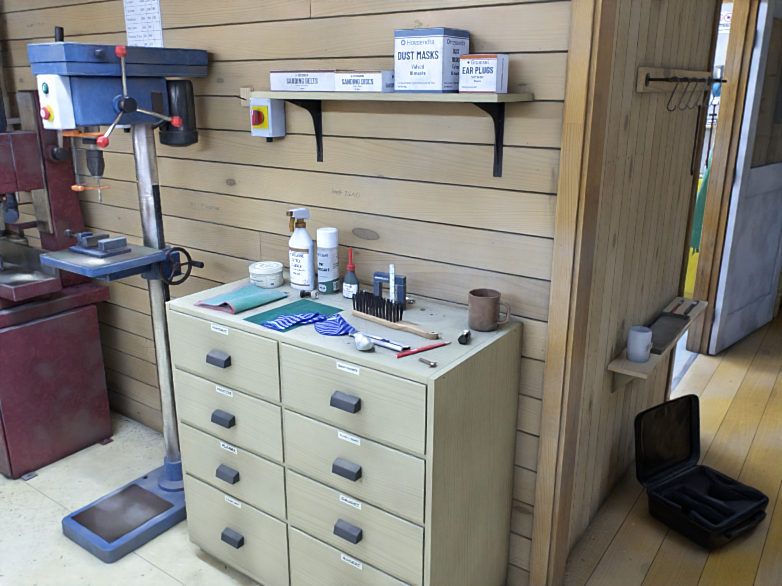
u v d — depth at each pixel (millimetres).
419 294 2018
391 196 1994
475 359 1626
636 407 2720
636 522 2435
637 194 2210
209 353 1896
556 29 1598
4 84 3034
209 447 2034
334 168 2096
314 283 2117
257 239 2376
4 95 3036
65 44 1861
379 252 2073
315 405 1713
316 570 1870
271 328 1780
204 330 1911
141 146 2188
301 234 2071
